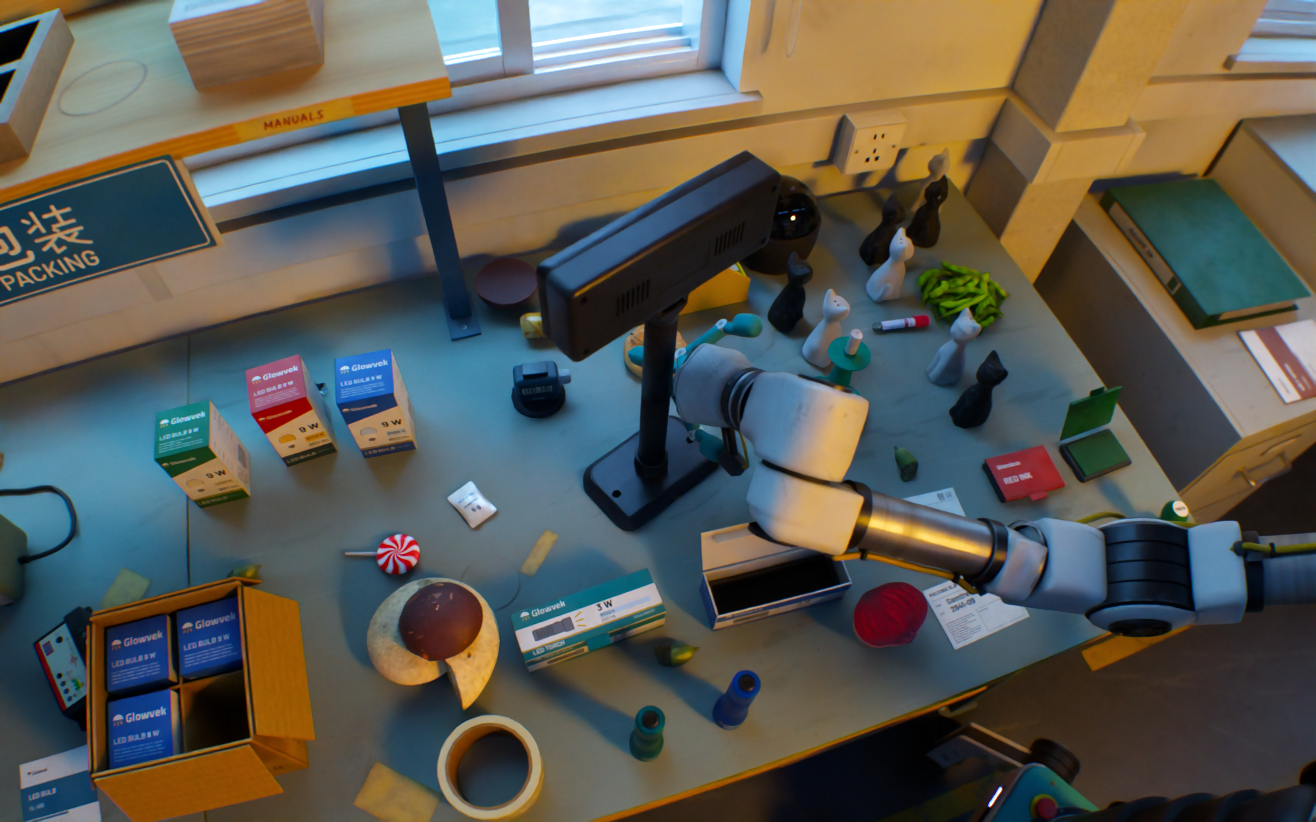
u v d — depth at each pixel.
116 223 0.515
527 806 0.706
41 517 0.872
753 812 1.450
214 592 0.691
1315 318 1.211
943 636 0.823
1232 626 1.647
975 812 1.170
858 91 1.051
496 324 1.040
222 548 0.860
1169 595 0.617
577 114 0.964
